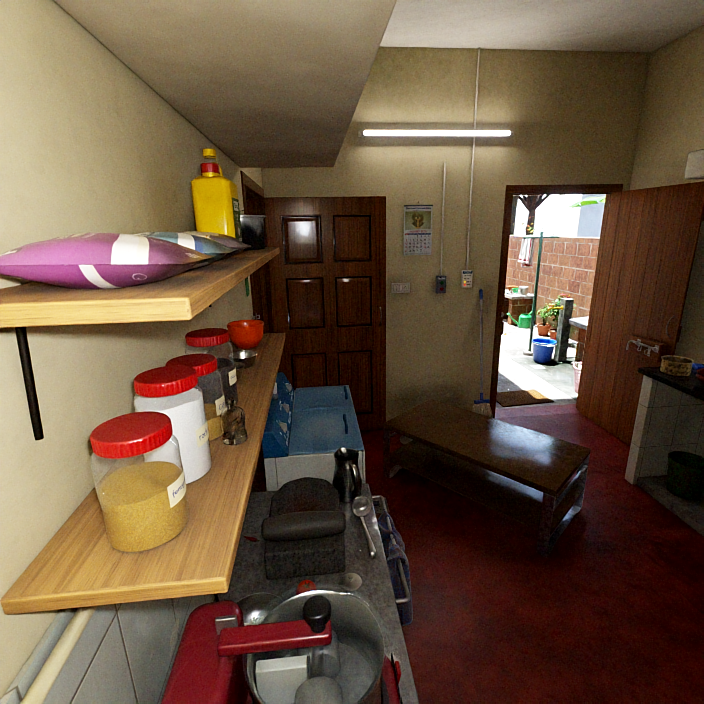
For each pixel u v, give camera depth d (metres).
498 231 3.549
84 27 0.677
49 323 0.375
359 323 3.546
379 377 3.700
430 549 2.415
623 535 2.493
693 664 1.758
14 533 0.479
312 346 3.546
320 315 3.483
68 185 0.621
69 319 0.376
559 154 3.424
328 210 3.256
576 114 3.351
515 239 8.307
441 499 2.856
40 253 0.410
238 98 1.053
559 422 3.934
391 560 1.425
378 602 1.247
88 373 0.651
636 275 3.307
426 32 2.872
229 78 0.914
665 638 1.871
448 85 3.195
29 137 0.538
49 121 0.582
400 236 3.474
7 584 0.465
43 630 0.520
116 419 0.530
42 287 0.473
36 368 0.530
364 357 3.631
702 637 1.872
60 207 0.598
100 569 0.487
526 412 4.159
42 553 0.513
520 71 3.221
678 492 2.730
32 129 0.545
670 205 2.966
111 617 0.665
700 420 2.878
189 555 0.505
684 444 2.921
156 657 0.829
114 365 0.735
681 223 2.884
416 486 3.005
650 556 2.332
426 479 3.086
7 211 0.493
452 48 3.128
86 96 0.685
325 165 2.186
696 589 2.117
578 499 2.732
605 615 1.987
